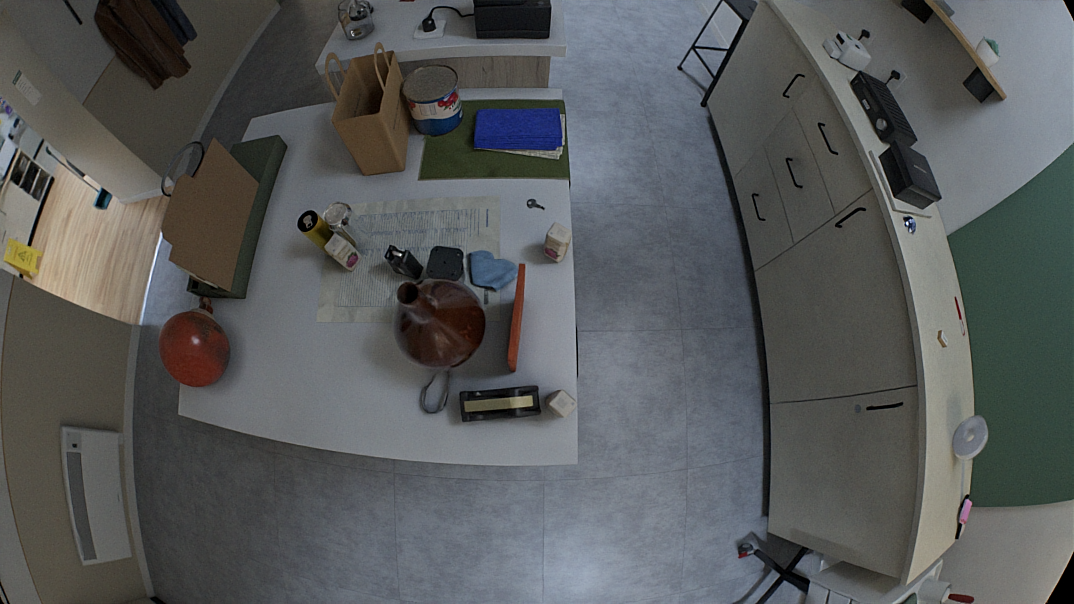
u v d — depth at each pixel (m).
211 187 0.621
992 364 0.466
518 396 0.669
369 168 0.847
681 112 1.909
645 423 1.401
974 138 0.496
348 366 0.730
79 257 1.601
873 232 0.795
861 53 0.828
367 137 0.738
